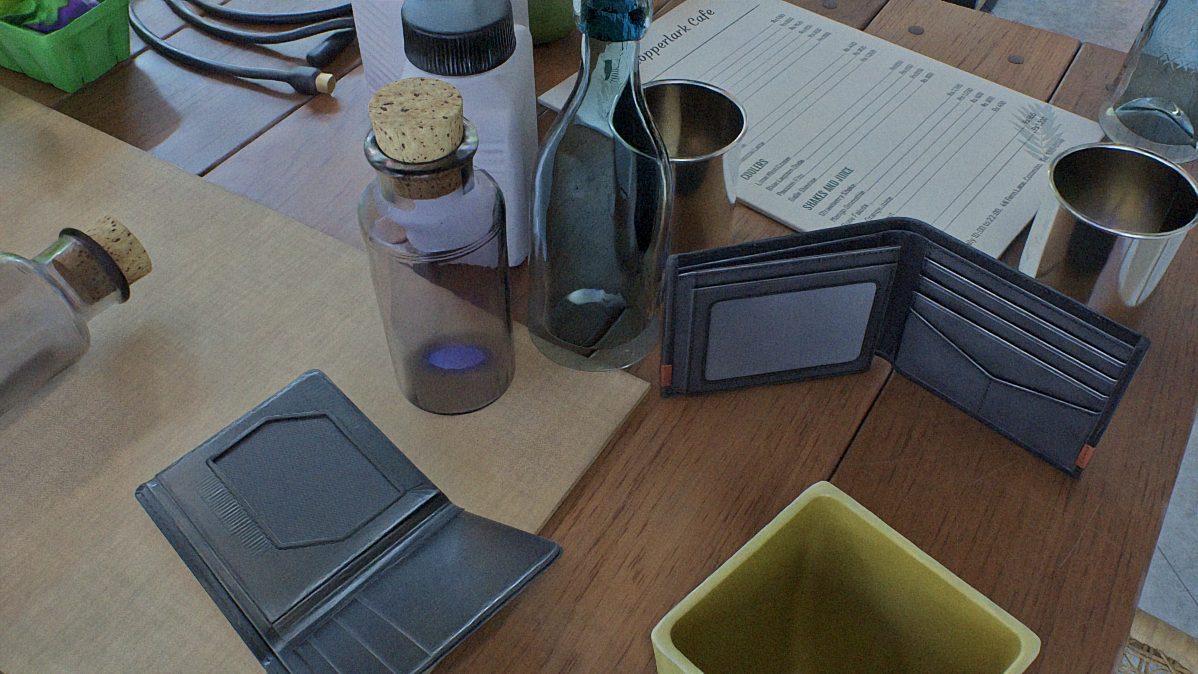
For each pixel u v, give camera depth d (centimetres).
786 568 38.2
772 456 48.8
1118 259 48.2
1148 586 128.9
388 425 49.4
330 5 76.2
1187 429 49.9
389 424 49.5
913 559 35.1
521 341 53.1
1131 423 50.2
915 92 68.1
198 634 42.2
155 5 76.2
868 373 52.3
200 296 55.2
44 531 45.4
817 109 66.8
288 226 59.0
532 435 49.0
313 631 40.7
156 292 55.4
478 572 36.6
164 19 74.9
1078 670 41.7
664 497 47.2
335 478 45.8
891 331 51.2
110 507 46.3
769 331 48.6
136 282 55.9
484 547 38.4
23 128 65.2
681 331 47.8
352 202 61.1
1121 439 49.5
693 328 47.4
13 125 65.4
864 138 64.7
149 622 42.5
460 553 39.1
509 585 34.5
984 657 34.8
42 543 45.0
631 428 49.9
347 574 42.8
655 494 47.4
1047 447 47.9
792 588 39.6
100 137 64.6
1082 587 44.2
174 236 58.4
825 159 63.3
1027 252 52.5
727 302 46.8
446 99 40.7
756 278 46.1
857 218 59.6
